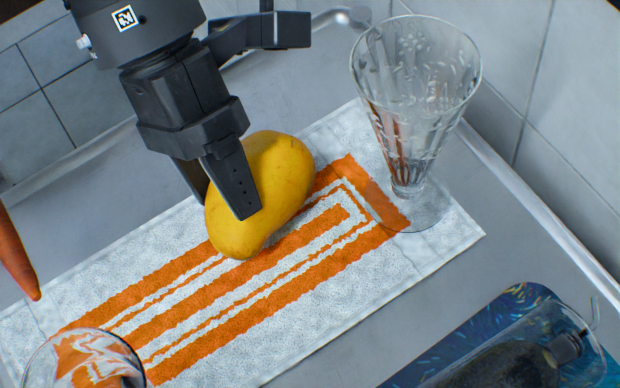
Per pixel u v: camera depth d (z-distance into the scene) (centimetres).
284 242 63.3
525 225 62.9
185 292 61.6
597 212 67.5
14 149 175.6
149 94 55.1
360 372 57.6
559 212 73.7
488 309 59.2
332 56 73.4
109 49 53.3
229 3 131.0
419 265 61.4
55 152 174.1
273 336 59.2
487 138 78.9
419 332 58.9
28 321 61.1
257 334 59.4
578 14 55.5
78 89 183.2
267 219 59.8
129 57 53.1
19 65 189.1
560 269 60.6
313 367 58.1
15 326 61.0
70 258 64.4
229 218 59.1
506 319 58.7
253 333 59.5
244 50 63.4
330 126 68.8
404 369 57.3
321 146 67.8
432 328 59.0
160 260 63.2
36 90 184.3
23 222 66.5
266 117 70.3
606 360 56.1
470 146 67.1
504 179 65.1
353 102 70.0
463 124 67.1
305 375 57.8
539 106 67.2
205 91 55.1
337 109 69.7
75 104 180.9
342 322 59.4
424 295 60.4
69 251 64.7
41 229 66.0
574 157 66.4
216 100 55.6
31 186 67.9
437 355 57.7
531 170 74.4
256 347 58.9
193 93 54.7
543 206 62.3
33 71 187.6
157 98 54.1
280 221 60.9
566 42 58.7
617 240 66.7
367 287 60.7
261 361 58.2
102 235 65.3
